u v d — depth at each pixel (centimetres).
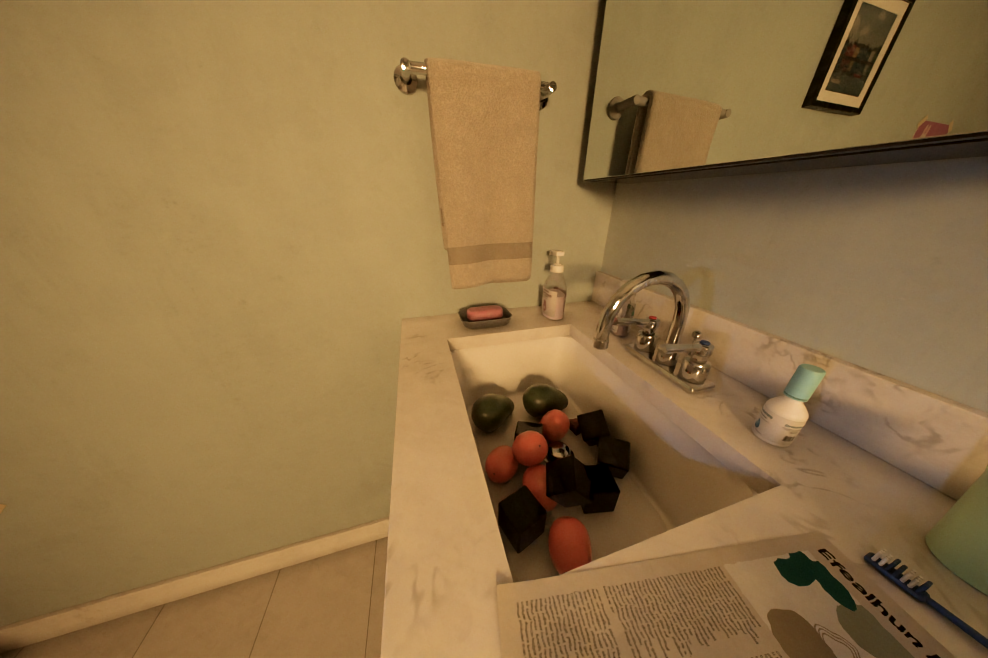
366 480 86.9
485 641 18.0
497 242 58.6
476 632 18.4
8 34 35.3
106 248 46.6
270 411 67.6
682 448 39.8
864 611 19.7
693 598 20.2
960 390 27.3
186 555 78.8
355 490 87.4
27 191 41.4
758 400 41.1
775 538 24.0
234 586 86.7
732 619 19.2
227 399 63.3
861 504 26.9
